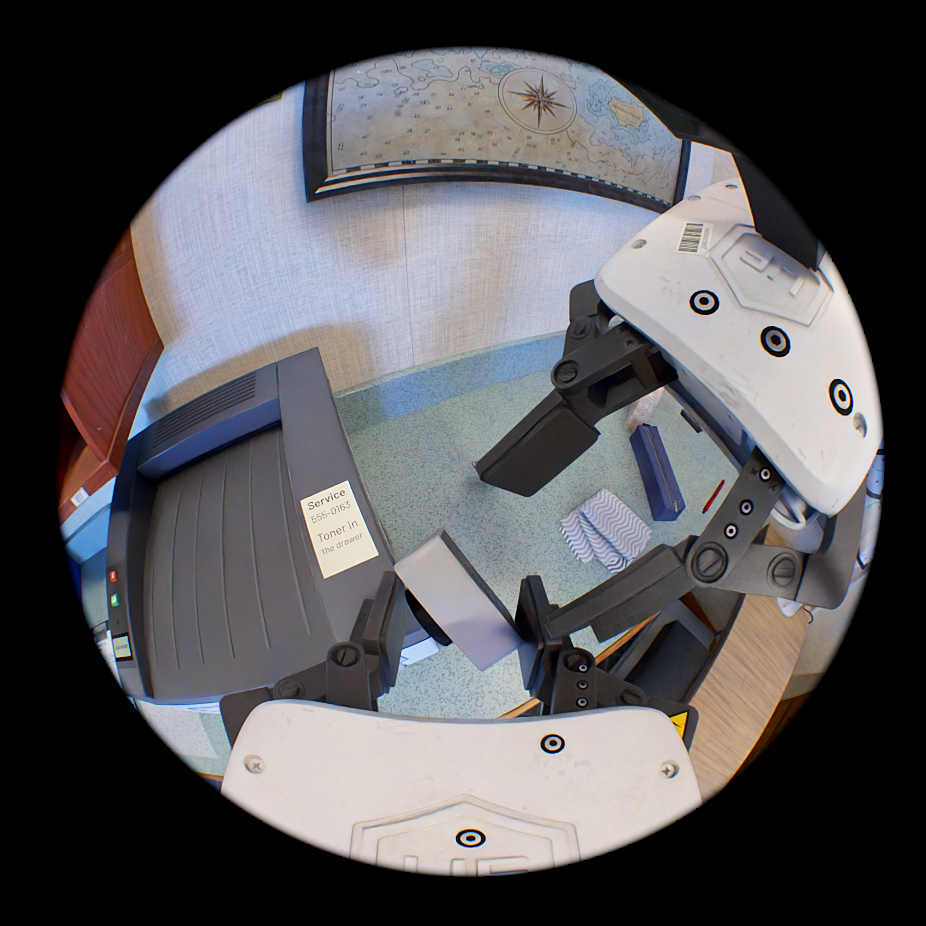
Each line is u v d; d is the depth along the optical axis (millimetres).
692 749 337
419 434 636
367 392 578
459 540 504
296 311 415
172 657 159
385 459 595
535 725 50
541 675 87
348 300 448
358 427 630
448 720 53
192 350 349
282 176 244
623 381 108
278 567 241
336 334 482
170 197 148
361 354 536
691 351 59
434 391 661
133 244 152
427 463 593
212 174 171
